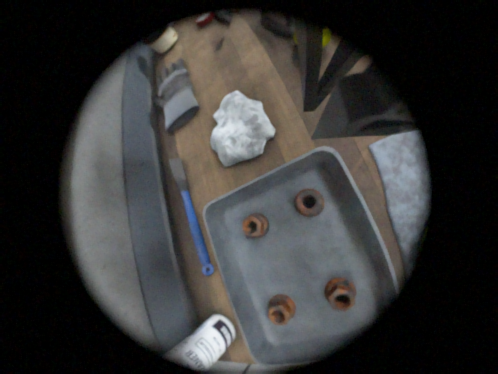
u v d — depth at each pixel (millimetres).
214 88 383
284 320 232
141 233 343
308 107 127
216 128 334
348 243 235
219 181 349
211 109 379
